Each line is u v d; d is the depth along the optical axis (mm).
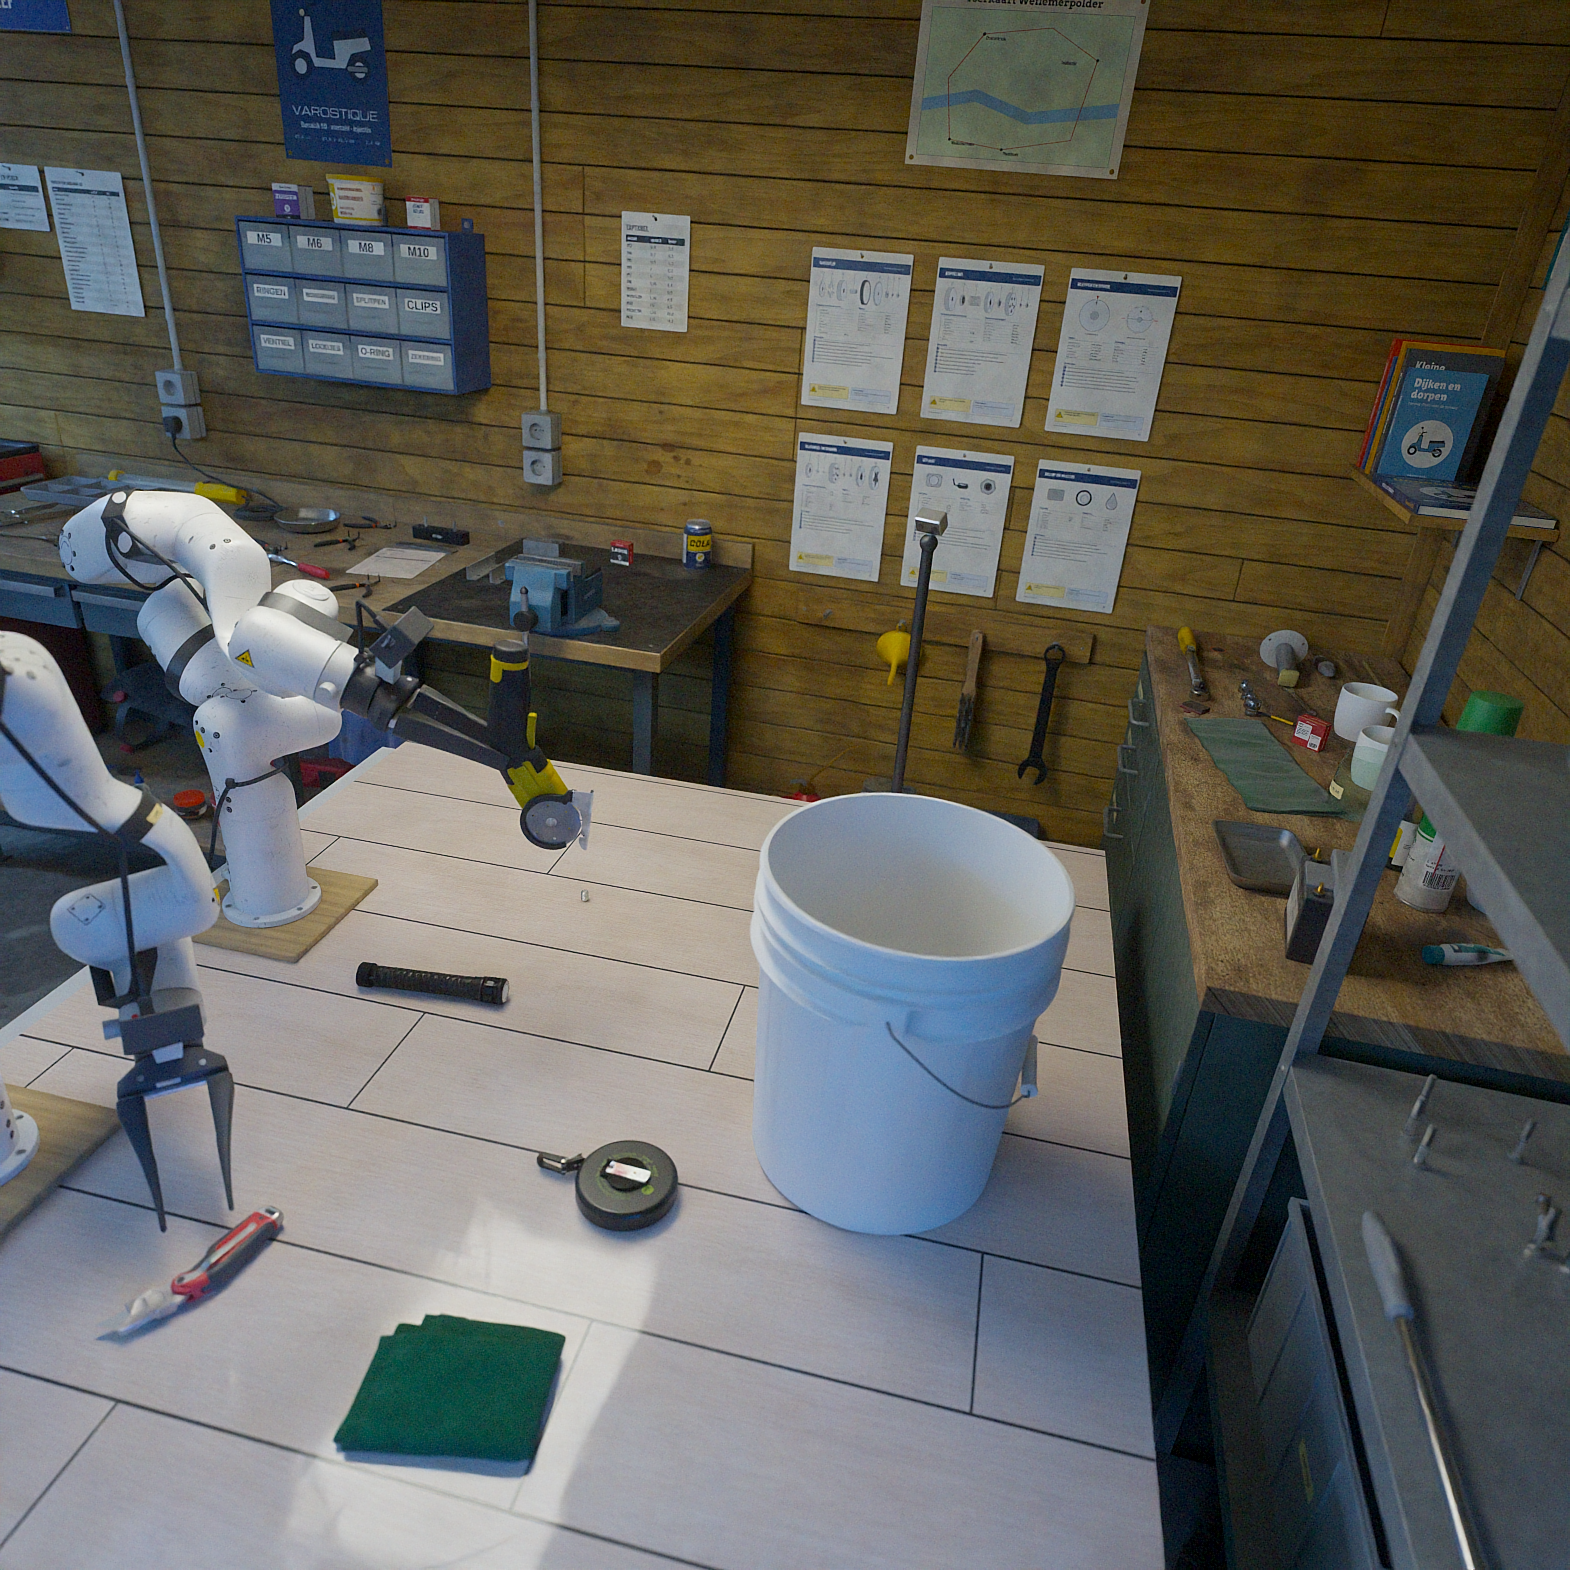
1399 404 2042
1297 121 2051
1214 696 2099
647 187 2371
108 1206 1081
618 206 2401
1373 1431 848
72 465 3024
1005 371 2346
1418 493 1899
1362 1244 991
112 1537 818
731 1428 925
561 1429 914
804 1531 856
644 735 2226
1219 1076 1313
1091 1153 1235
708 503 2635
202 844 2655
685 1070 1310
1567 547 1745
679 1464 895
